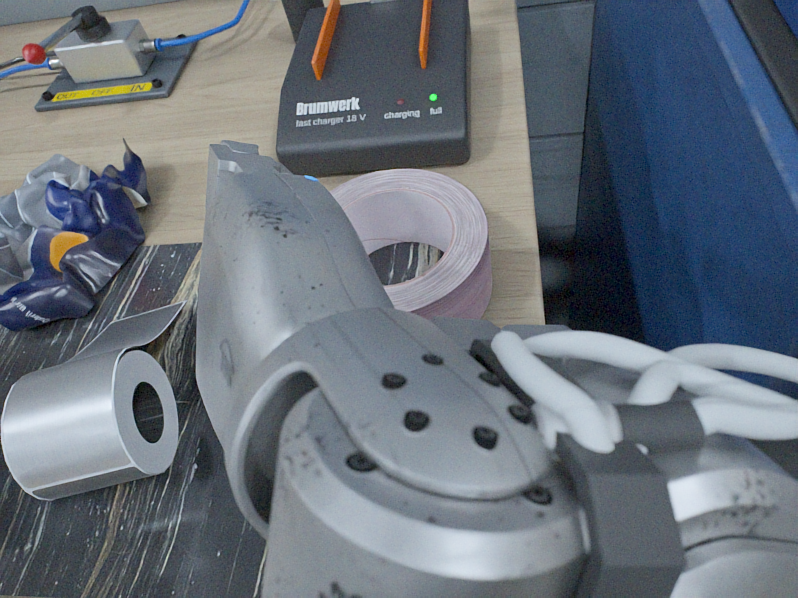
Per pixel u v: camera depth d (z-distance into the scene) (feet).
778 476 0.323
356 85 1.500
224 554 0.975
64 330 1.344
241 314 0.467
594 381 0.404
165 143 1.761
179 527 1.016
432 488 0.281
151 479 1.080
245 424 0.384
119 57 1.932
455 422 0.304
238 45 2.061
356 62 1.557
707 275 1.187
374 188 1.232
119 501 1.064
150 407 1.091
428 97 1.452
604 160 2.329
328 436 0.311
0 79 2.198
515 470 0.294
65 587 0.984
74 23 1.832
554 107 2.813
